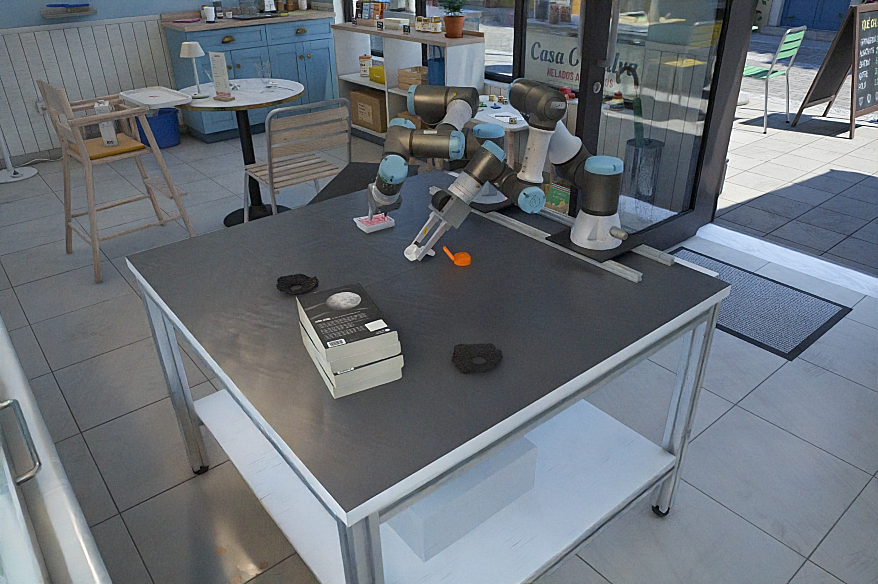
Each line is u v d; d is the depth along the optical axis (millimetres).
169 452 2055
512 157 3685
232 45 4943
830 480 1904
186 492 1905
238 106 3102
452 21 4086
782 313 2734
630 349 1253
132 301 2921
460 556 1420
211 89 3445
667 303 1382
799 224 3575
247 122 3462
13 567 712
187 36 4708
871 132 5202
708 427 2124
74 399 2299
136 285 3057
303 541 1461
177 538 1758
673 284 1456
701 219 3525
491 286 1461
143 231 3624
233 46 4951
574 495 1569
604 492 1576
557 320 1329
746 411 2189
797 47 5183
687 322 1401
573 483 1604
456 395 1118
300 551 1437
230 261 1594
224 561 1691
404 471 961
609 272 1512
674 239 3311
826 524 1763
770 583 1605
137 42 4936
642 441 1732
